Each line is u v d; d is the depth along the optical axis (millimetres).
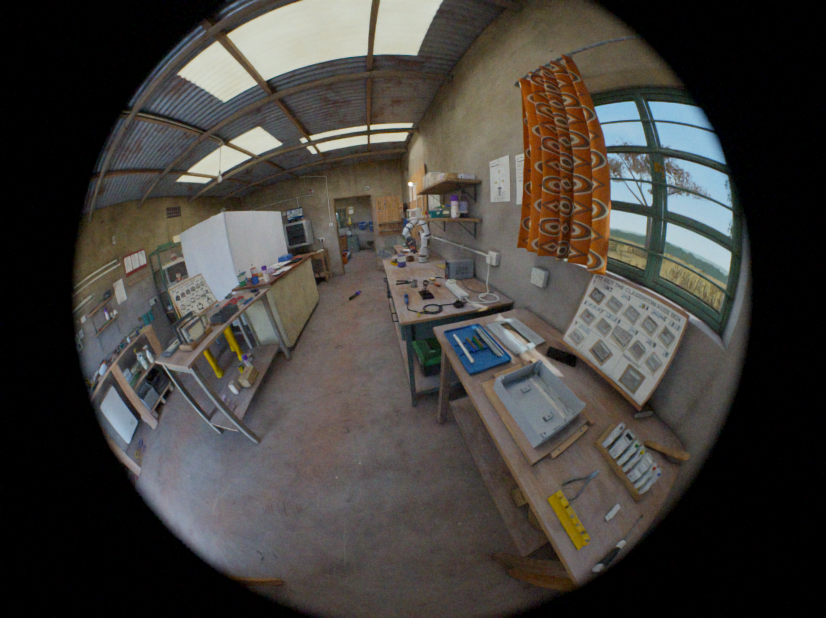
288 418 1105
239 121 875
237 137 1116
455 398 1346
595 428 268
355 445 981
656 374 179
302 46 377
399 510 566
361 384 1529
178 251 1494
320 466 789
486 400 477
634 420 200
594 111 224
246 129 1082
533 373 518
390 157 3811
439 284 1376
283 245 2978
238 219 1627
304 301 2495
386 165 4000
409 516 529
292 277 2167
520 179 819
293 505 465
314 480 682
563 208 519
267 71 465
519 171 806
